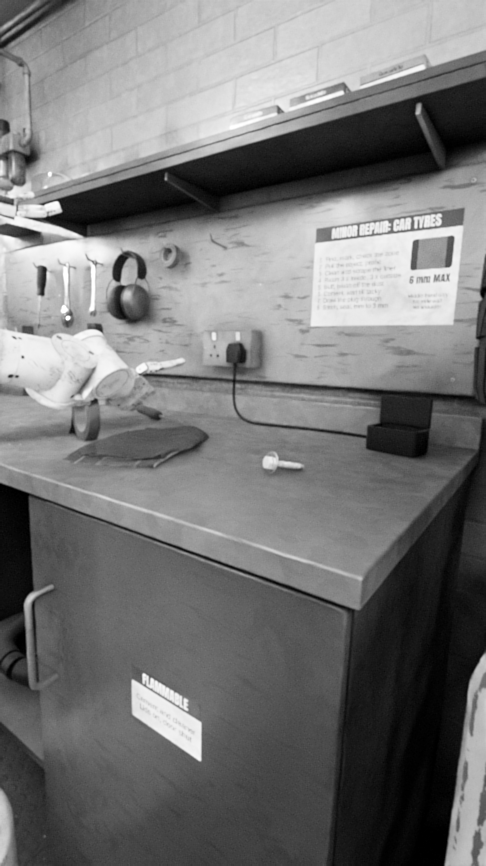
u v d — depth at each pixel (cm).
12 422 102.4
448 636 90.6
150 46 122.0
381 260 92.5
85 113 139.7
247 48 105.7
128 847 60.4
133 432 84.8
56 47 143.6
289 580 39.3
